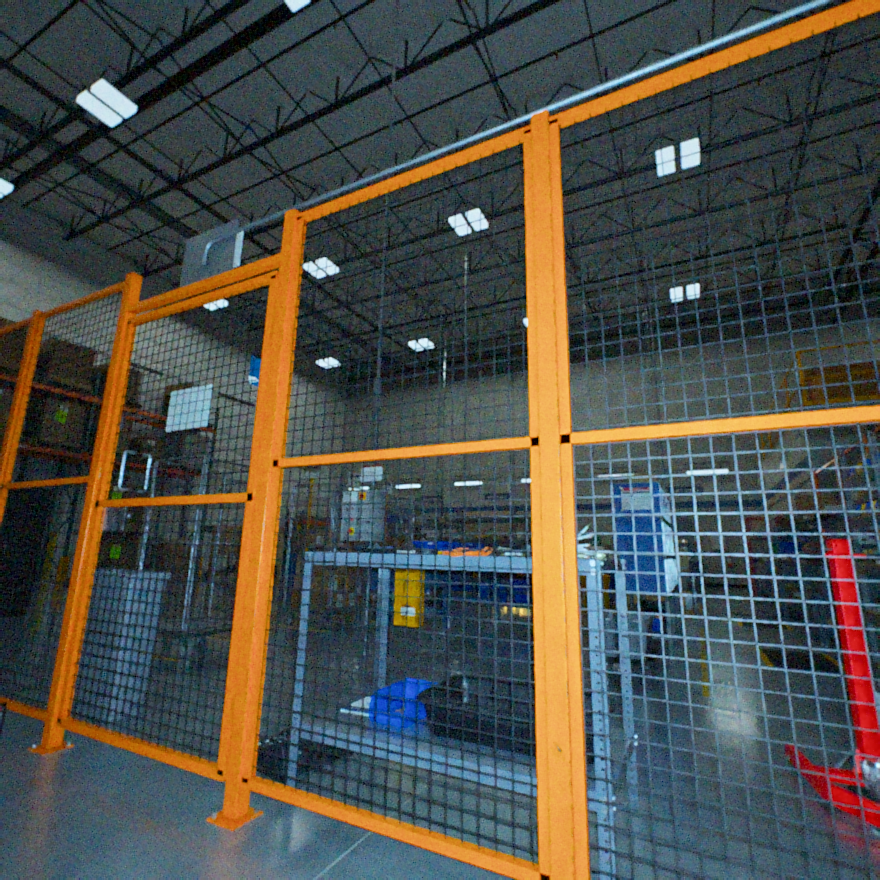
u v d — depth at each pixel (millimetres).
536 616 1357
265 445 1964
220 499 2038
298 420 21198
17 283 12540
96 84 8200
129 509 11863
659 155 9317
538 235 1589
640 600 5983
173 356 16202
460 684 2104
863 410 1120
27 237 12810
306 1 6823
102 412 2572
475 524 10582
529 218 1635
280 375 2024
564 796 1221
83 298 2964
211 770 1764
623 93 1571
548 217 1585
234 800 1675
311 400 22098
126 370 2607
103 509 2435
